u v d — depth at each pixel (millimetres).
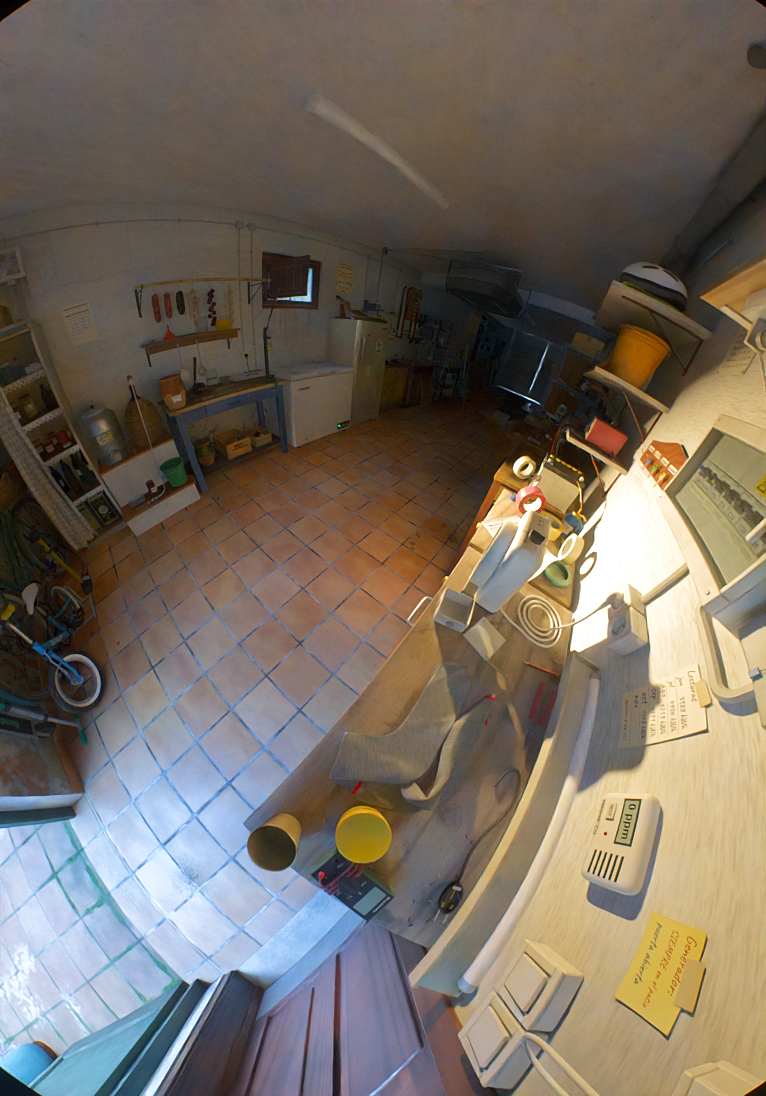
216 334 1445
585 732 300
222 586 1394
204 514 1769
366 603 1513
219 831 552
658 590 335
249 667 1118
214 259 1060
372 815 261
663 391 568
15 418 431
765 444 107
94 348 807
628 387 560
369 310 2628
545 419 2233
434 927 142
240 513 1843
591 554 751
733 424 165
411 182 674
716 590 152
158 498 1538
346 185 730
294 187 702
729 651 144
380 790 316
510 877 159
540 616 621
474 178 542
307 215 1133
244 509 1880
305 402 2315
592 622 531
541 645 552
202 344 1516
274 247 1318
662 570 355
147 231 538
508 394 7811
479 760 369
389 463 2699
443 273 2660
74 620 785
